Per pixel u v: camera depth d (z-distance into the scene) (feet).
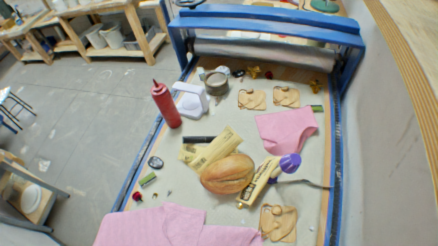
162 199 1.820
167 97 1.868
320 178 1.744
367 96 1.654
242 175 1.601
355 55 1.865
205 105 2.241
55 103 7.211
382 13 0.503
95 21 8.068
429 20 0.436
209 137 1.928
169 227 1.567
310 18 1.891
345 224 1.575
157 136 2.245
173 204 1.745
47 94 7.692
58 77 8.306
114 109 6.463
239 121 2.200
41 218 3.973
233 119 2.221
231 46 2.505
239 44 2.472
